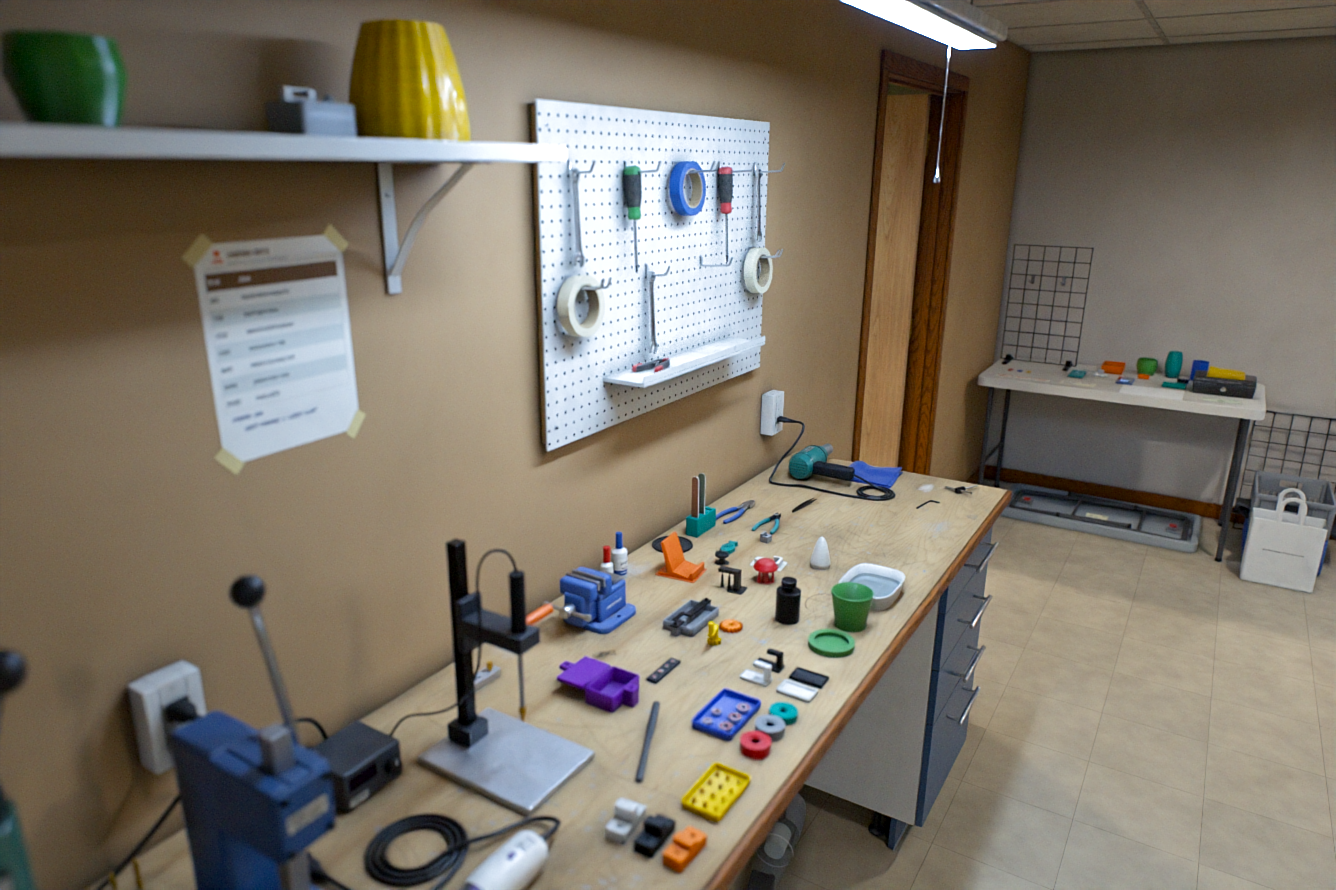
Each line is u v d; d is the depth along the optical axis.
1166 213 4.467
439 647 1.559
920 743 2.268
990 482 5.203
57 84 0.786
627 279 1.820
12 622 0.976
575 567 1.873
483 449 1.572
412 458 1.433
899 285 3.974
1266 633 3.530
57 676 1.025
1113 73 4.441
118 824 1.116
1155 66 4.343
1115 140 4.506
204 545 1.152
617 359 1.836
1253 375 4.441
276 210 1.161
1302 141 4.117
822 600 1.812
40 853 1.041
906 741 2.288
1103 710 3.018
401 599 1.463
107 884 1.021
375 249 1.304
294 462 1.247
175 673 1.118
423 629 1.518
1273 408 4.431
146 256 1.032
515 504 1.672
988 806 2.560
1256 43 4.118
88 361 0.997
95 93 0.806
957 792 2.616
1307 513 3.984
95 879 1.102
